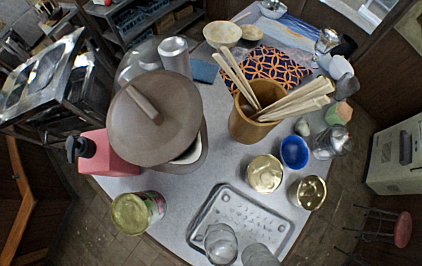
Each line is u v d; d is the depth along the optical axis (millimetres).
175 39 267
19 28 1417
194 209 304
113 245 952
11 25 1232
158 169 178
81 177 1147
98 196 1100
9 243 334
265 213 294
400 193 721
